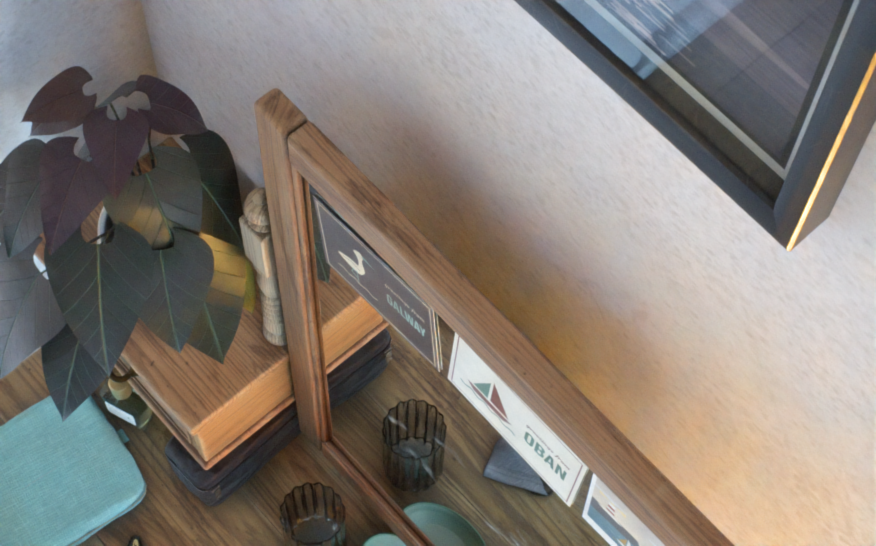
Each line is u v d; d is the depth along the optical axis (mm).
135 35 1797
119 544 1931
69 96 1411
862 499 1139
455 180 1367
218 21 1591
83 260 1482
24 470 1936
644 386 1323
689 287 1148
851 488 1142
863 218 919
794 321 1058
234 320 1660
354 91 1421
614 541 1293
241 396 1728
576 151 1155
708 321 1158
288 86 1548
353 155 1526
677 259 1135
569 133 1145
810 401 1110
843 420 1089
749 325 1112
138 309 1502
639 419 1377
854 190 908
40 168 1451
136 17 1774
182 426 1796
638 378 1323
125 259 1480
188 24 1672
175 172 1480
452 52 1213
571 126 1136
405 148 1411
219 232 1573
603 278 1254
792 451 1181
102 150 1420
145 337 1746
